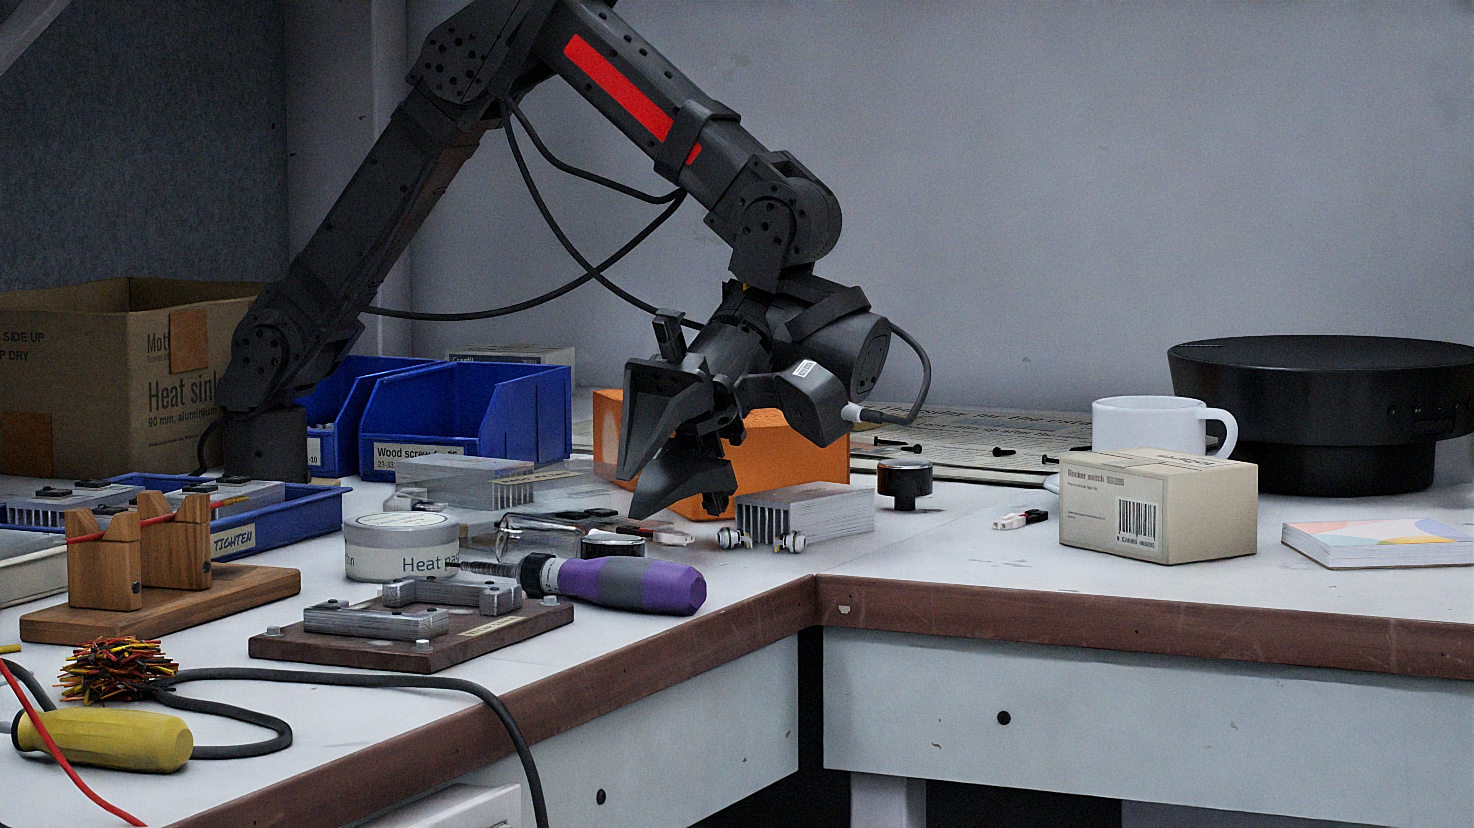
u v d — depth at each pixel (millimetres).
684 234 3128
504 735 1817
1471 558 2195
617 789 1967
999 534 2331
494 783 1834
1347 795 2054
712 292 3123
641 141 2309
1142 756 2109
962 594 2136
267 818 1611
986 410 2994
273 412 2450
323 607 1935
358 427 2589
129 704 1802
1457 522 2370
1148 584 2137
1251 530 2239
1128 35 2921
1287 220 2880
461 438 2554
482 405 2728
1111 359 2963
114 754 1641
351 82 3194
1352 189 2852
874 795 2212
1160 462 2244
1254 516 2239
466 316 2388
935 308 3029
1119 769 2116
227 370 2441
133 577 1976
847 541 2306
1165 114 2915
